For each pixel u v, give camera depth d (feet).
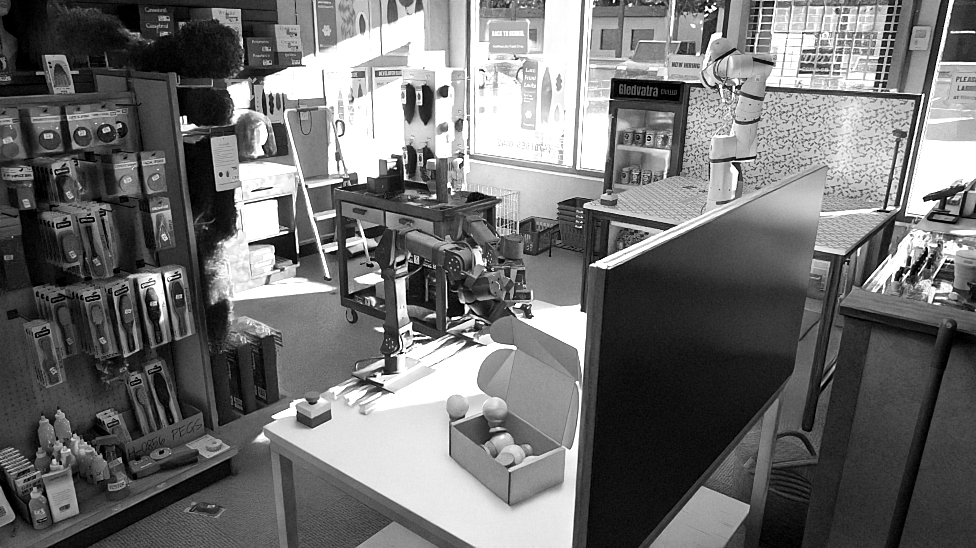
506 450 5.568
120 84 9.187
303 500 9.258
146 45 9.007
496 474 5.288
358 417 6.407
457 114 18.956
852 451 5.044
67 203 7.857
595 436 3.917
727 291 5.152
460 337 7.876
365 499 5.559
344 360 13.253
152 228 8.703
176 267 9.092
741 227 5.094
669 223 11.693
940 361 4.393
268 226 16.804
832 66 15.496
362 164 20.382
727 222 4.839
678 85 15.545
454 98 18.737
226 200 9.150
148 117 8.944
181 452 9.242
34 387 8.805
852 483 5.100
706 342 5.026
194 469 9.162
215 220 9.453
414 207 12.741
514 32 20.901
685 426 5.055
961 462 4.620
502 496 5.275
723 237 4.840
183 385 10.202
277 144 17.921
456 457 5.744
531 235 20.968
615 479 4.249
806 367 13.228
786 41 15.949
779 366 6.877
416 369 7.077
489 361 6.000
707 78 11.394
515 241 7.051
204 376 9.717
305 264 18.748
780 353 6.798
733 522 7.774
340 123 19.417
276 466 6.325
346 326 14.799
